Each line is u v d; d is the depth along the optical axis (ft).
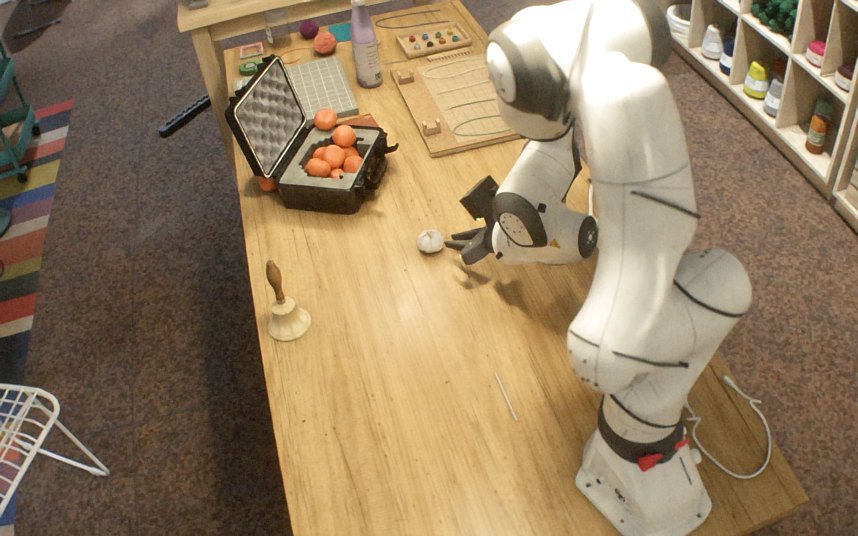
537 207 3.647
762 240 7.980
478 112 5.729
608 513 3.337
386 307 4.422
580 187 5.072
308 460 3.712
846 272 7.521
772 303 7.313
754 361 6.819
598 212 2.580
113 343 7.637
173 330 7.710
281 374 4.121
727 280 2.688
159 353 7.492
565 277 4.481
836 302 7.233
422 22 7.052
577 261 3.812
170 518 6.111
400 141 5.618
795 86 8.463
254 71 6.592
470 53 6.488
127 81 11.898
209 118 10.686
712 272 2.691
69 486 6.368
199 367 7.323
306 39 7.007
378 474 3.628
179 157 10.027
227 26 7.085
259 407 6.925
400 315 4.369
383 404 3.929
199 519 6.097
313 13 7.273
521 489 3.507
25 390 5.295
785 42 8.302
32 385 7.279
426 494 3.529
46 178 10.056
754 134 9.422
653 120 2.295
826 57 7.521
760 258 7.784
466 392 3.943
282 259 4.790
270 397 4.012
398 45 6.740
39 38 14.039
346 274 4.645
